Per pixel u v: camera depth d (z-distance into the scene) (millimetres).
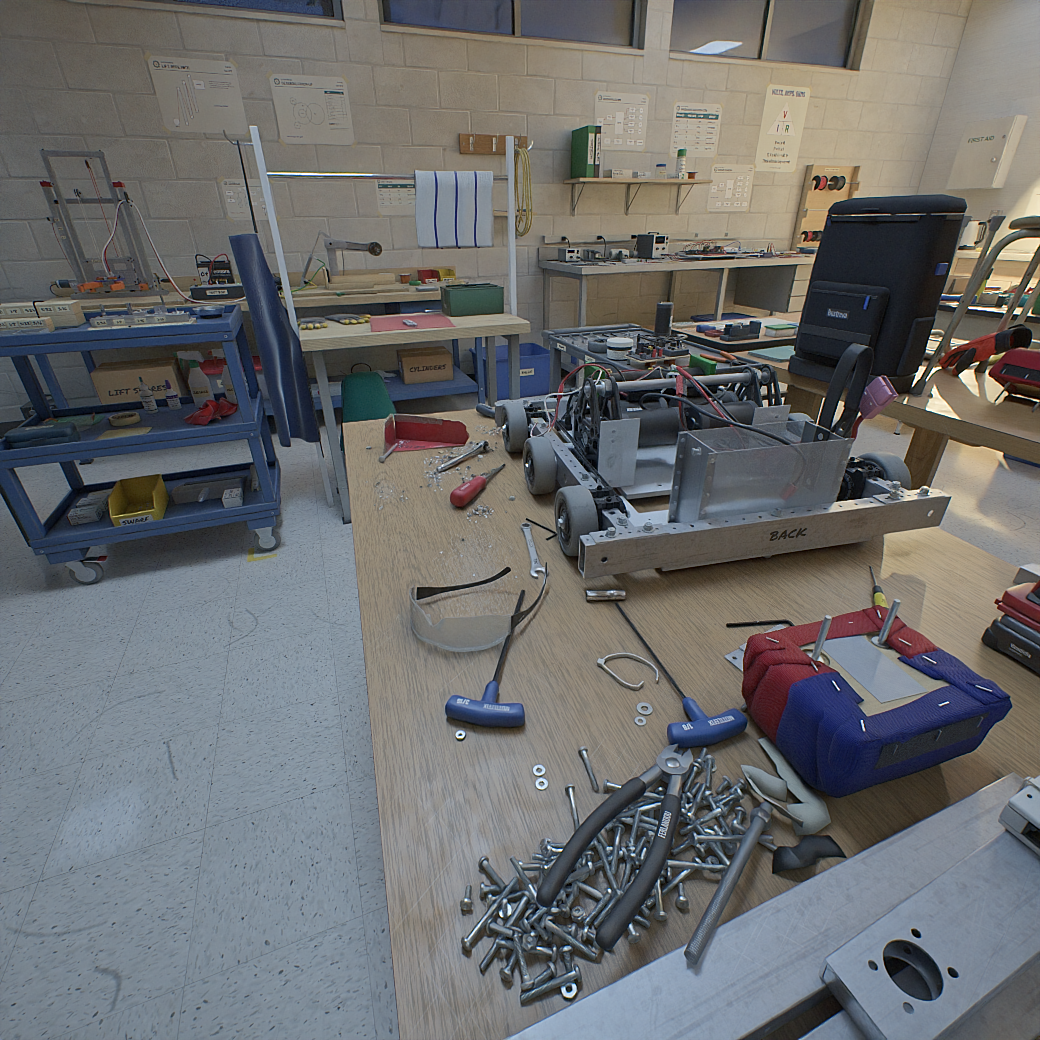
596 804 461
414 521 900
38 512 2544
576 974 349
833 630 523
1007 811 358
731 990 328
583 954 367
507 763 497
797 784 467
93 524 2017
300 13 3133
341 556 2178
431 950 370
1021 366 1360
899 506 776
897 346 1417
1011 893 334
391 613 689
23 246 3079
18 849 1167
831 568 766
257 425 1966
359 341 2053
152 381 3163
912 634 514
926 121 4805
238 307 2098
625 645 632
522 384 4038
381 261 3760
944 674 468
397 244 3748
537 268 4162
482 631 657
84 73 2867
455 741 518
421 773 489
